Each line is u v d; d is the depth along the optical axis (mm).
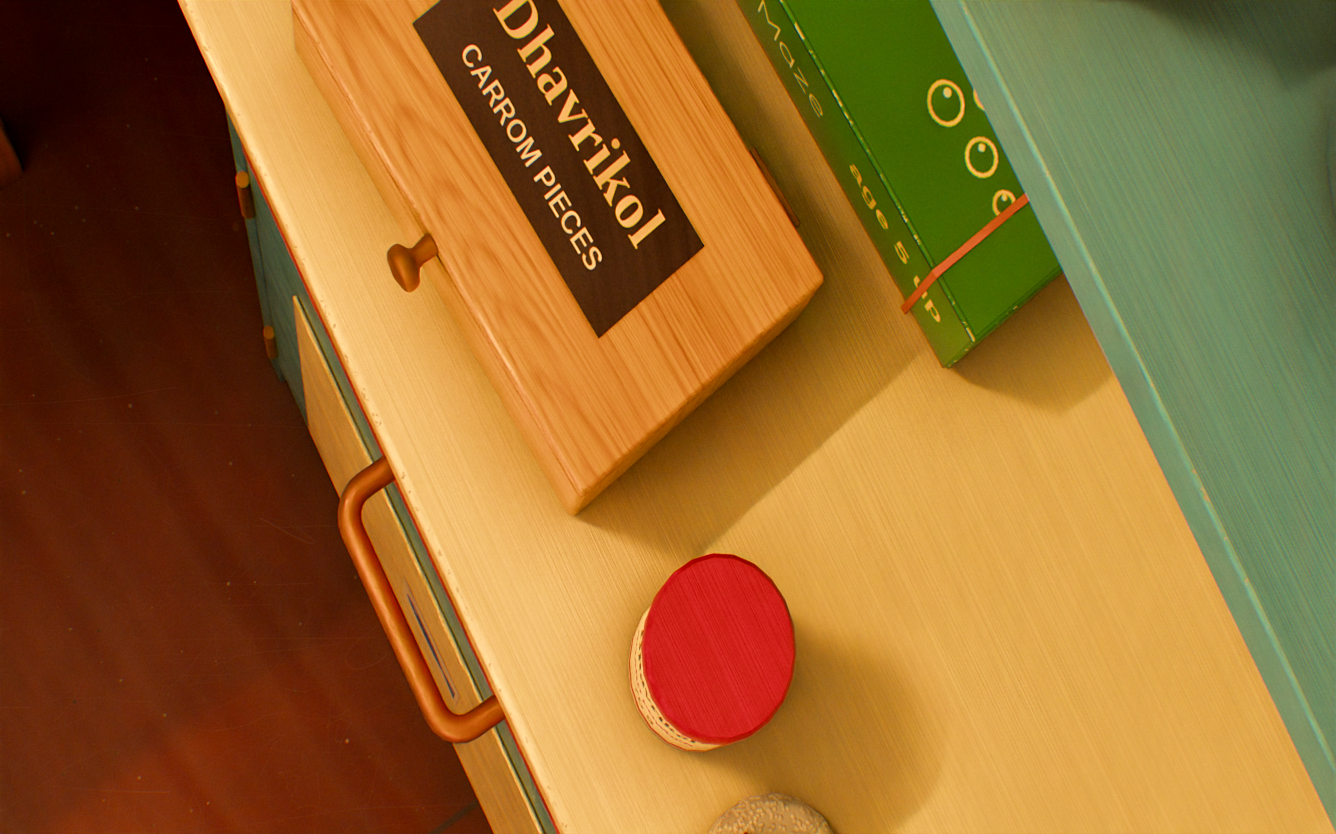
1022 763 857
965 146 840
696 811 838
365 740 1477
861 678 854
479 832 1477
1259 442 545
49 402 1484
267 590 1484
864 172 846
